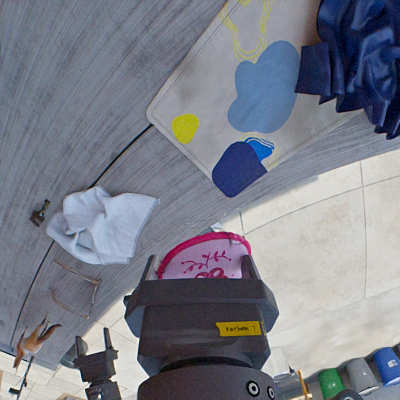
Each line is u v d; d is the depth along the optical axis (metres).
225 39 0.090
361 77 0.112
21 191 0.172
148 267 0.148
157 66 0.104
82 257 0.303
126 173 0.219
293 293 1.647
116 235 0.308
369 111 0.138
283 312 1.858
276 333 2.153
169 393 0.080
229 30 0.083
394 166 0.675
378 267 1.416
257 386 0.092
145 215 0.299
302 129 0.192
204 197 0.294
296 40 0.091
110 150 0.179
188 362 0.104
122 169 0.211
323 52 0.088
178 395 0.079
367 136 0.191
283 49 0.100
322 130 0.191
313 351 2.639
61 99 0.103
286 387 3.757
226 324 0.119
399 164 0.659
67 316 0.464
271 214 1.006
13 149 0.123
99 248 0.305
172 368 0.108
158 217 0.310
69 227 0.238
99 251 0.311
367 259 1.342
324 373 3.262
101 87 0.107
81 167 0.184
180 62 0.105
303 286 1.583
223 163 0.240
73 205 0.225
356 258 1.335
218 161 0.235
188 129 0.181
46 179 0.176
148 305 0.116
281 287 1.571
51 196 0.202
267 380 0.102
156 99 0.136
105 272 0.386
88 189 0.216
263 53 0.104
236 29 0.082
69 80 0.090
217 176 0.260
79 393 2.738
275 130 0.194
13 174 0.147
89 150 0.168
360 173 0.747
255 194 0.301
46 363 1.855
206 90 0.137
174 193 0.275
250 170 0.256
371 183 0.792
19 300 0.354
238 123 0.182
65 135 0.138
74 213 0.236
